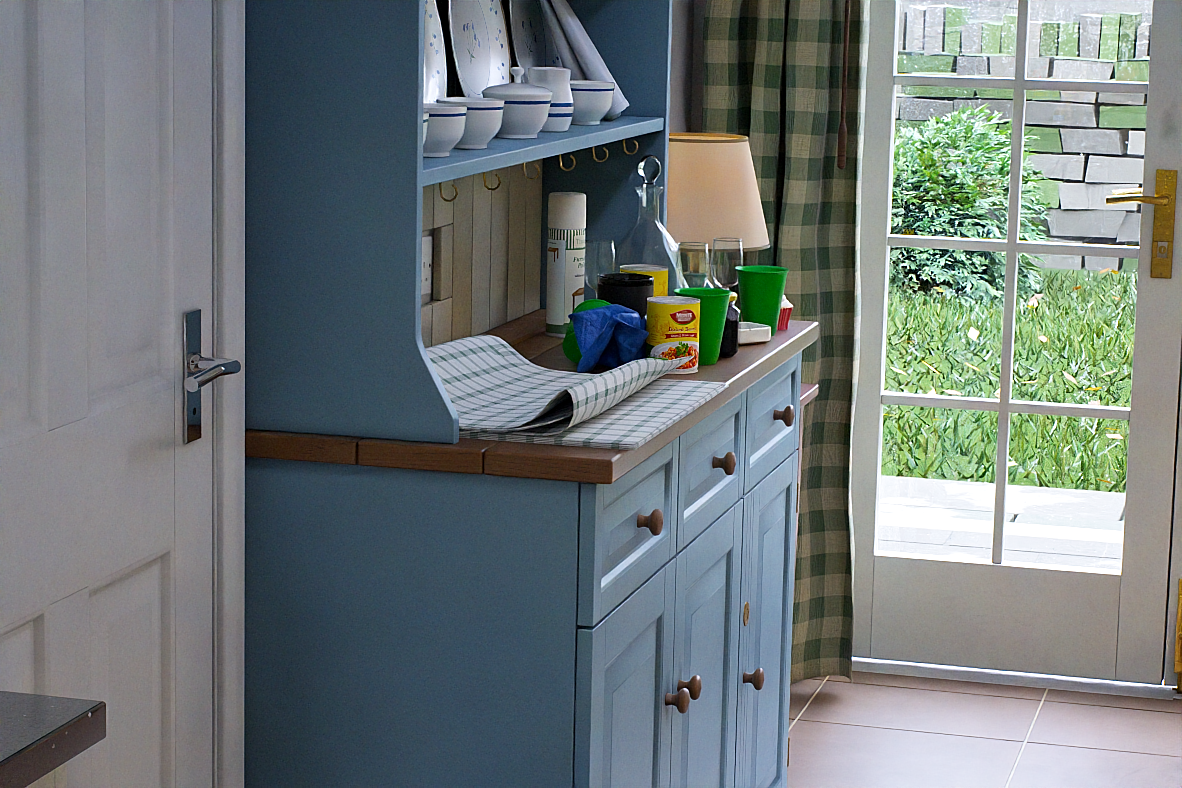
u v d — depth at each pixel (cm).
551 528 321.6
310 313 326.8
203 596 312.7
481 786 329.0
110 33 280.6
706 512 378.7
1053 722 534.4
